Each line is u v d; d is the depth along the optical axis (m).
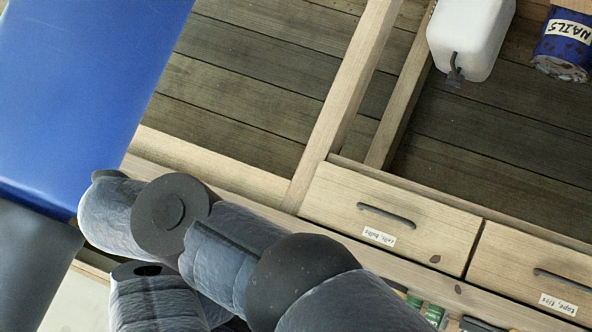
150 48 0.401
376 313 0.149
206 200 0.172
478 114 2.127
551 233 1.539
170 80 2.367
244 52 2.331
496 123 2.110
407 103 2.089
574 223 2.006
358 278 0.156
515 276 1.516
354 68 1.706
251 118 2.278
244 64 2.322
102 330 2.207
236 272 0.164
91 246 2.302
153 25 0.399
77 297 2.248
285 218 1.634
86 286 2.249
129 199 0.180
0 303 0.376
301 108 2.249
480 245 1.545
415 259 1.568
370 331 0.146
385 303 0.152
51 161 0.378
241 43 2.340
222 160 1.734
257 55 2.319
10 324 0.381
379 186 1.618
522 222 1.556
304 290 0.156
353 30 2.266
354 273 0.157
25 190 0.376
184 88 2.350
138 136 1.795
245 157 2.253
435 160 2.126
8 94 0.378
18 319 0.384
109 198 0.182
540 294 1.498
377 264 1.568
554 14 1.958
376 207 1.610
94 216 0.182
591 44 1.923
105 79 0.388
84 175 0.389
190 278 0.172
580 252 1.518
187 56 2.382
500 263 1.528
